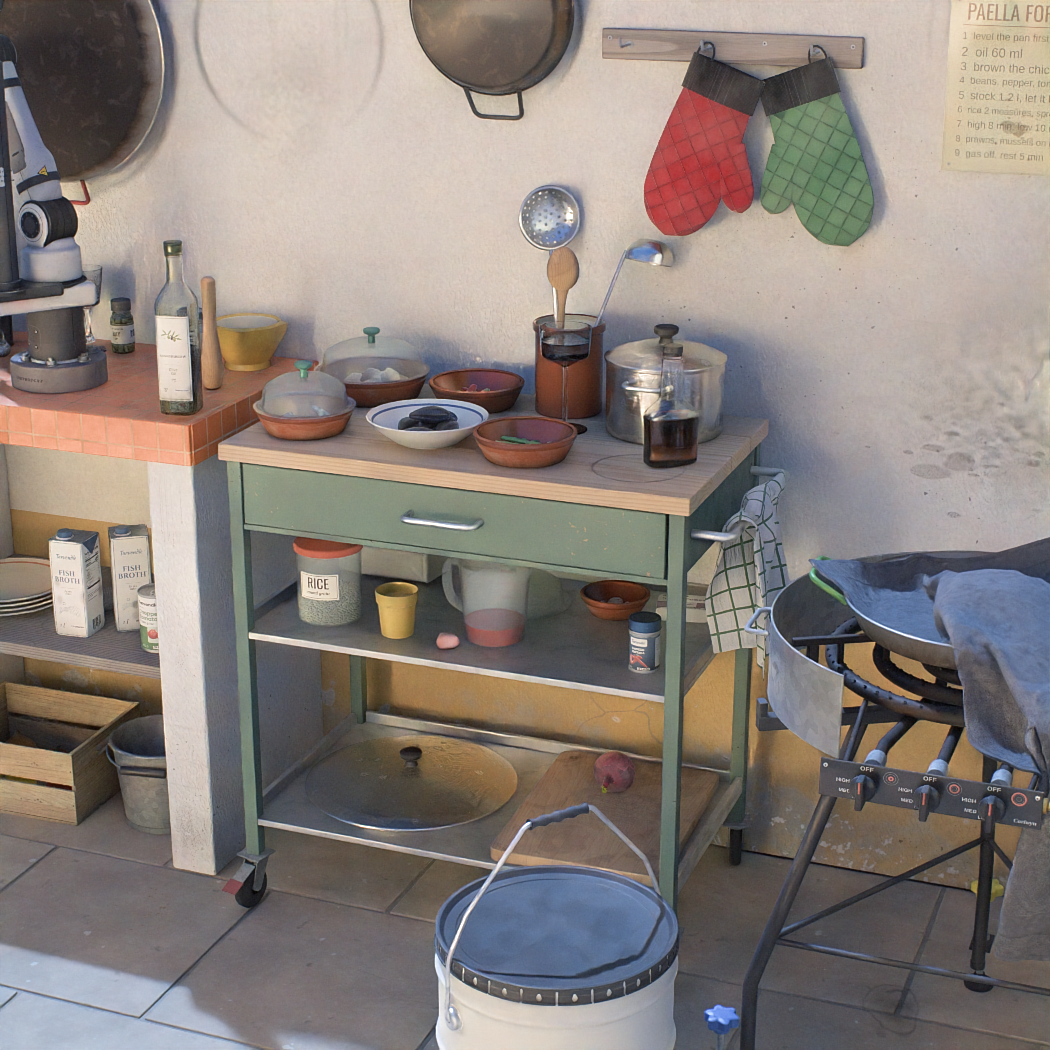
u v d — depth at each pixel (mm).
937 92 3145
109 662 3567
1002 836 3494
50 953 3340
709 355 3215
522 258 3492
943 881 3562
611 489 2993
